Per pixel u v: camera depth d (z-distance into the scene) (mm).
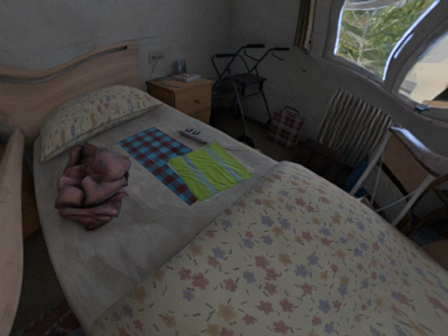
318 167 1452
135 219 477
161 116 933
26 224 626
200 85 1326
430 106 835
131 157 666
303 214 422
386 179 665
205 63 1728
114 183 484
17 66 554
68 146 615
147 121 882
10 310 211
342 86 1342
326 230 393
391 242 361
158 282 264
